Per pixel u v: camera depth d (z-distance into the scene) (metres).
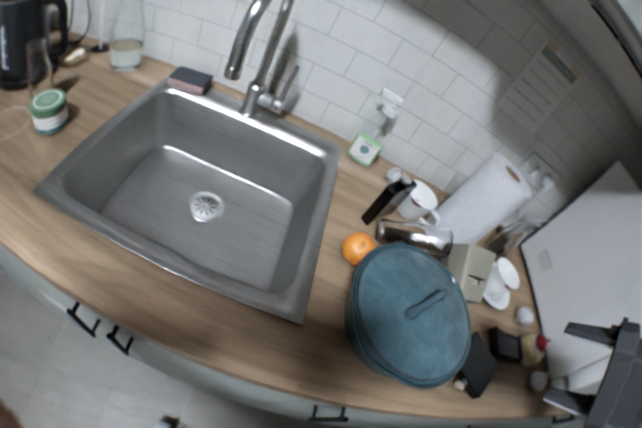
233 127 0.647
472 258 0.490
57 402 0.648
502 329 0.554
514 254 0.779
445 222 0.607
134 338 0.461
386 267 0.415
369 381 0.380
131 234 0.372
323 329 0.409
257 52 0.635
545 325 0.588
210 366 0.325
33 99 0.354
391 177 0.690
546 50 0.470
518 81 0.544
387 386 0.383
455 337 0.378
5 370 0.585
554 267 0.639
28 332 0.737
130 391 0.831
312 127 0.731
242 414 0.960
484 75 0.562
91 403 0.723
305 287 0.440
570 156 0.627
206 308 0.360
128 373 0.871
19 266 0.433
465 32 0.507
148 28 0.610
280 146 0.662
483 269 0.496
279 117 0.698
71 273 0.298
